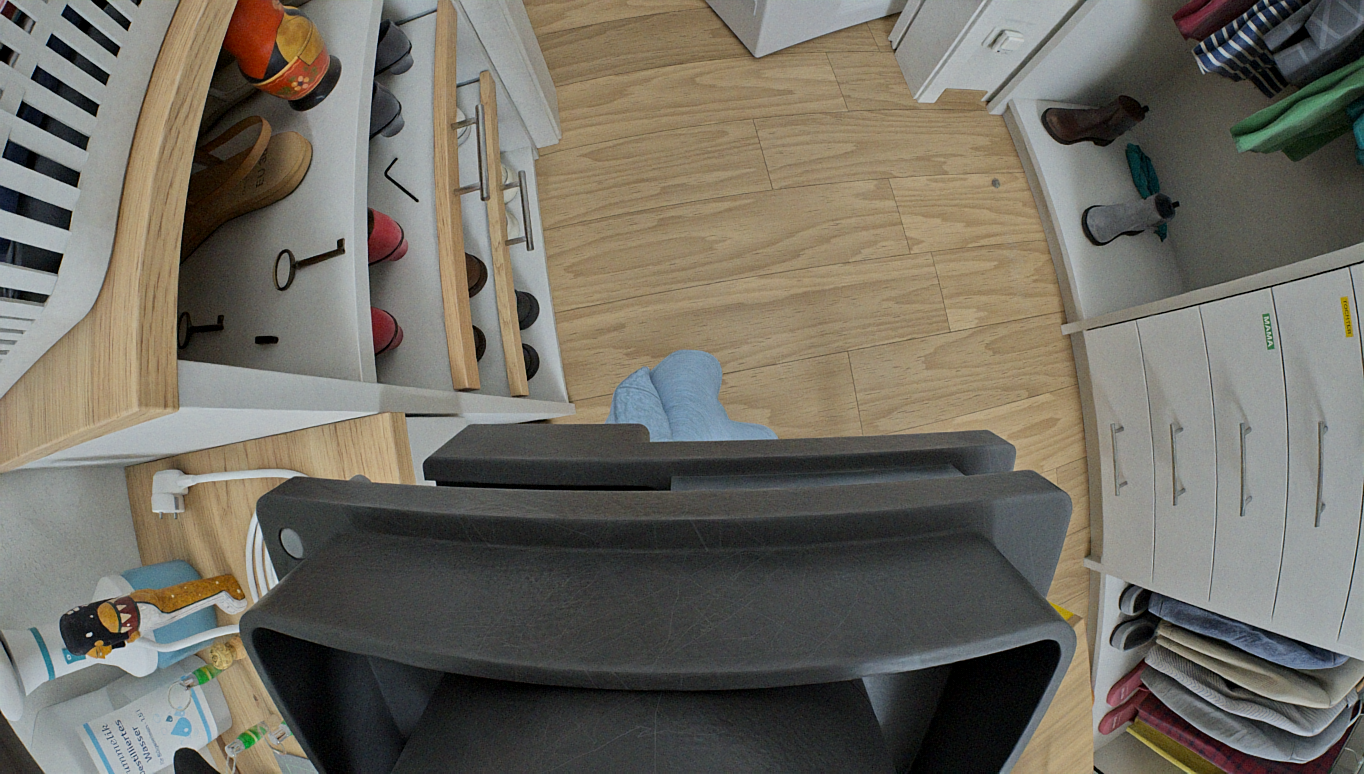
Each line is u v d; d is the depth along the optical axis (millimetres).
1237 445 513
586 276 1110
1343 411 249
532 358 995
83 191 104
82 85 88
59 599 205
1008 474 55
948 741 51
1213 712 464
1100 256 979
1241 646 439
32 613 163
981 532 51
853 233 1099
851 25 1105
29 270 82
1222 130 646
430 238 559
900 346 1082
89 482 287
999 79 997
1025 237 1088
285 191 339
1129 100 829
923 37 964
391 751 58
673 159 1121
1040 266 1082
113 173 122
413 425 371
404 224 561
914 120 1113
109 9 98
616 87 1137
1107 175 991
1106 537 921
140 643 218
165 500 306
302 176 342
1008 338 1075
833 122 1117
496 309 755
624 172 1122
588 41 1148
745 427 406
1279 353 398
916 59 1032
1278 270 382
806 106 1121
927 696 56
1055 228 1009
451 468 70
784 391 1083
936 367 1076
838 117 1117
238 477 326
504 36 722
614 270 1109
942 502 50
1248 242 672
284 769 315
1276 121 298
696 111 1127
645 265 1107
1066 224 986
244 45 245
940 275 1088
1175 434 666
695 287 1101
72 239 102
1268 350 424
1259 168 559
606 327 1102
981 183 1099
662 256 1107
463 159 773
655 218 1113
